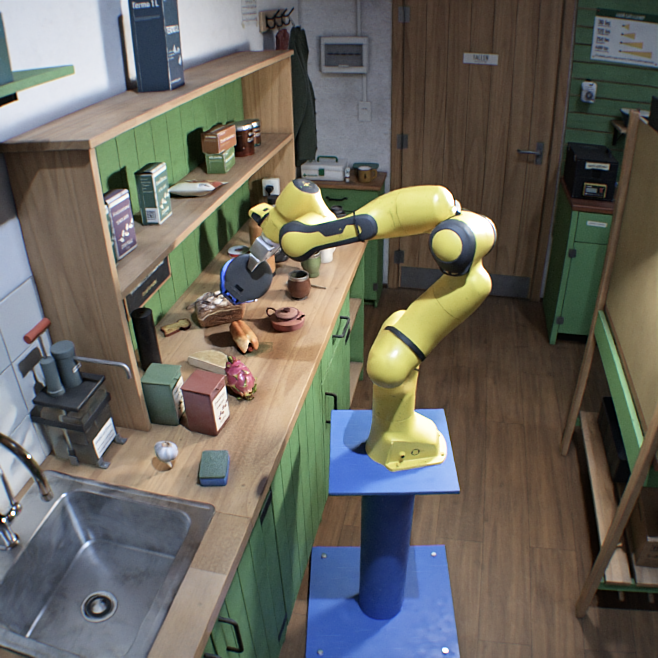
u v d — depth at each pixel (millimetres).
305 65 3110
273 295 2207
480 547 2283
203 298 2000
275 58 2240
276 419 1613
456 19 3174
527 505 2456
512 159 3524
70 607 1281
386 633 1962
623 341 1978
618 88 3135
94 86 1536
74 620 1251
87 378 1445
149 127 1838
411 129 3571
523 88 3290
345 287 2247
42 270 1370
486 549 2272
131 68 1706
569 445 2759
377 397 1543
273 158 2724
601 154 3112
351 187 3514
